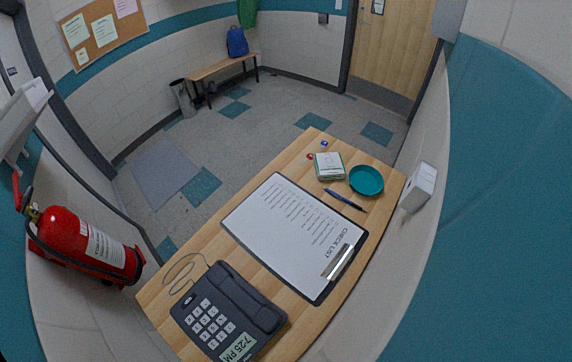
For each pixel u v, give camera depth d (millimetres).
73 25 481
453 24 439
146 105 1637
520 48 66
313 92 2314
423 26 1167
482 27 179
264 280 380
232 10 1748
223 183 1460
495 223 80
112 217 802
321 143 632
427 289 122
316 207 487
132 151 1731
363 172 557
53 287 143
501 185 89
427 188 258
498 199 87
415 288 148
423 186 260
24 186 173
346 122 1923
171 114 1977
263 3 1855
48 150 385
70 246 221
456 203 159
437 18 471
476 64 211
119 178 1496
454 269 103
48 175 338
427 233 197
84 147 1075
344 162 586
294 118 1958
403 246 257
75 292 210
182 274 375
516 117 83
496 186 99
